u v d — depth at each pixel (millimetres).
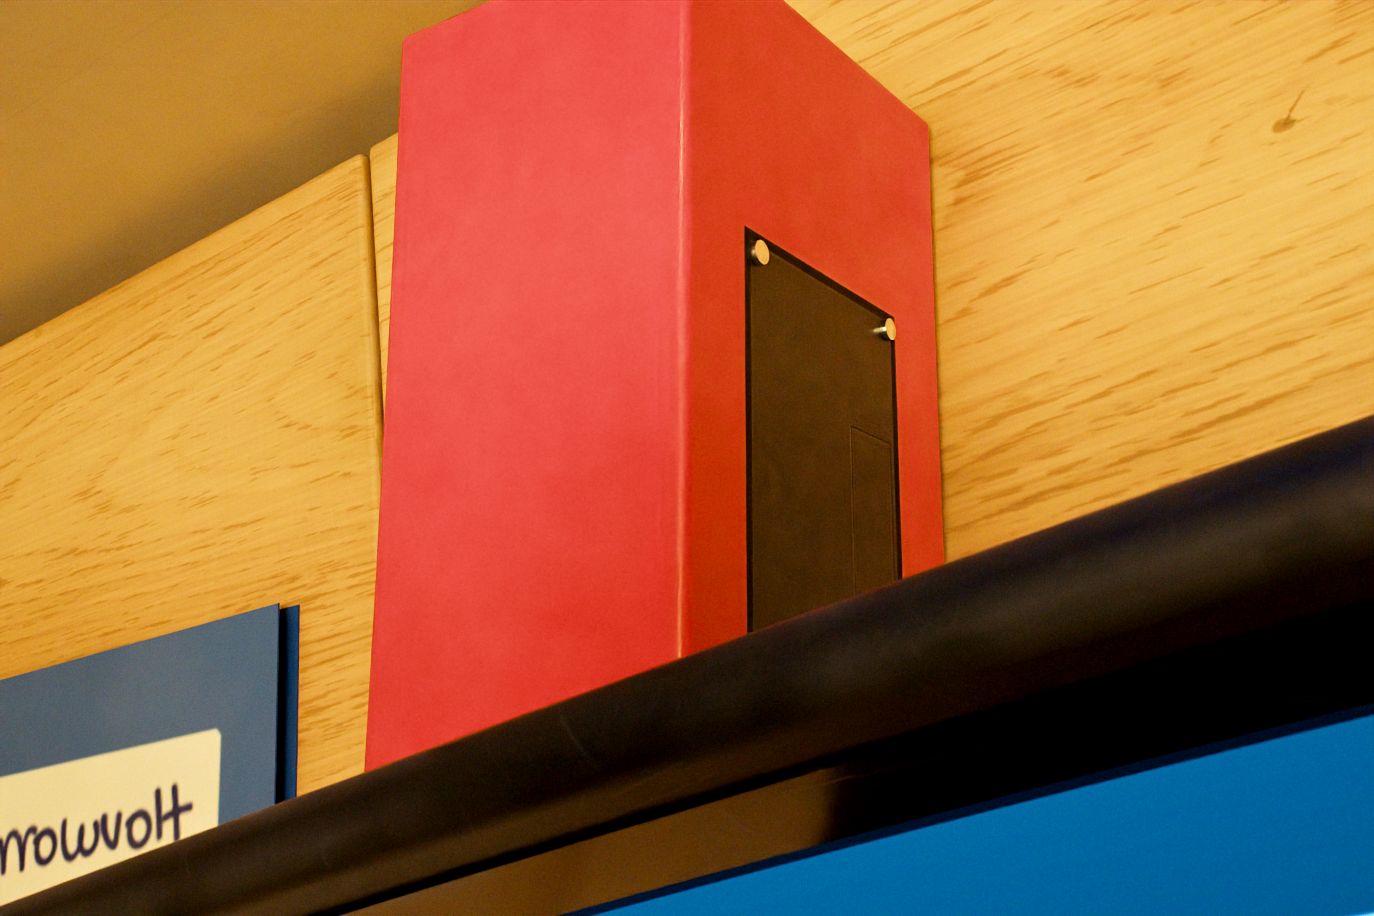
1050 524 313
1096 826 80
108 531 501
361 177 465
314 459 450
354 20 434
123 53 438
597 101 277
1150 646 66
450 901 91
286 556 448
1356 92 296
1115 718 71
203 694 448
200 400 487
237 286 488
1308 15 304
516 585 265
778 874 86
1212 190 308
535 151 284
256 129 479
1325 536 60
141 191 505
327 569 437
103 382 520
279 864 90
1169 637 66
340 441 445
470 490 276
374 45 446
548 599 260
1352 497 60
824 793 78
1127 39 325
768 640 74
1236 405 296
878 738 74
